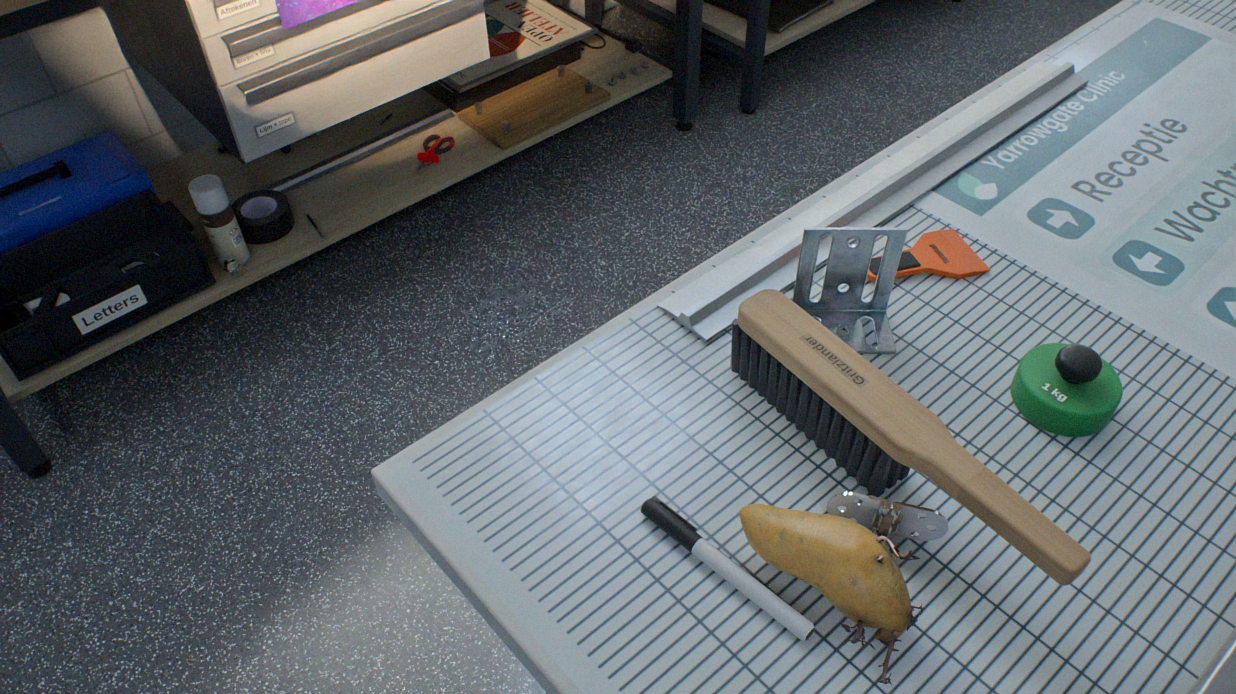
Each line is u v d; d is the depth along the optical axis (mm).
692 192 2380
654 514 639
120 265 1914
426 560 1658
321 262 2218
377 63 1797
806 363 655
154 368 1990
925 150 938
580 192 2388
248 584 1630
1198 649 576
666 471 678
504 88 2388
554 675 574
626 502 660
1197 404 712
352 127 2308
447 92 2317
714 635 590
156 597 1614
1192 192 894
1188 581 609
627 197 2370
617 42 2575
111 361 2006
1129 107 998
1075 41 1097
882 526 629
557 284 2150
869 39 2905
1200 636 582
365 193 2121
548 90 2375
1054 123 978
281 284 2167
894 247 734
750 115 2620
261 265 1956
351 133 2290
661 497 663
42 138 2114
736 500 660
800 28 2593
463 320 2074
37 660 1536
